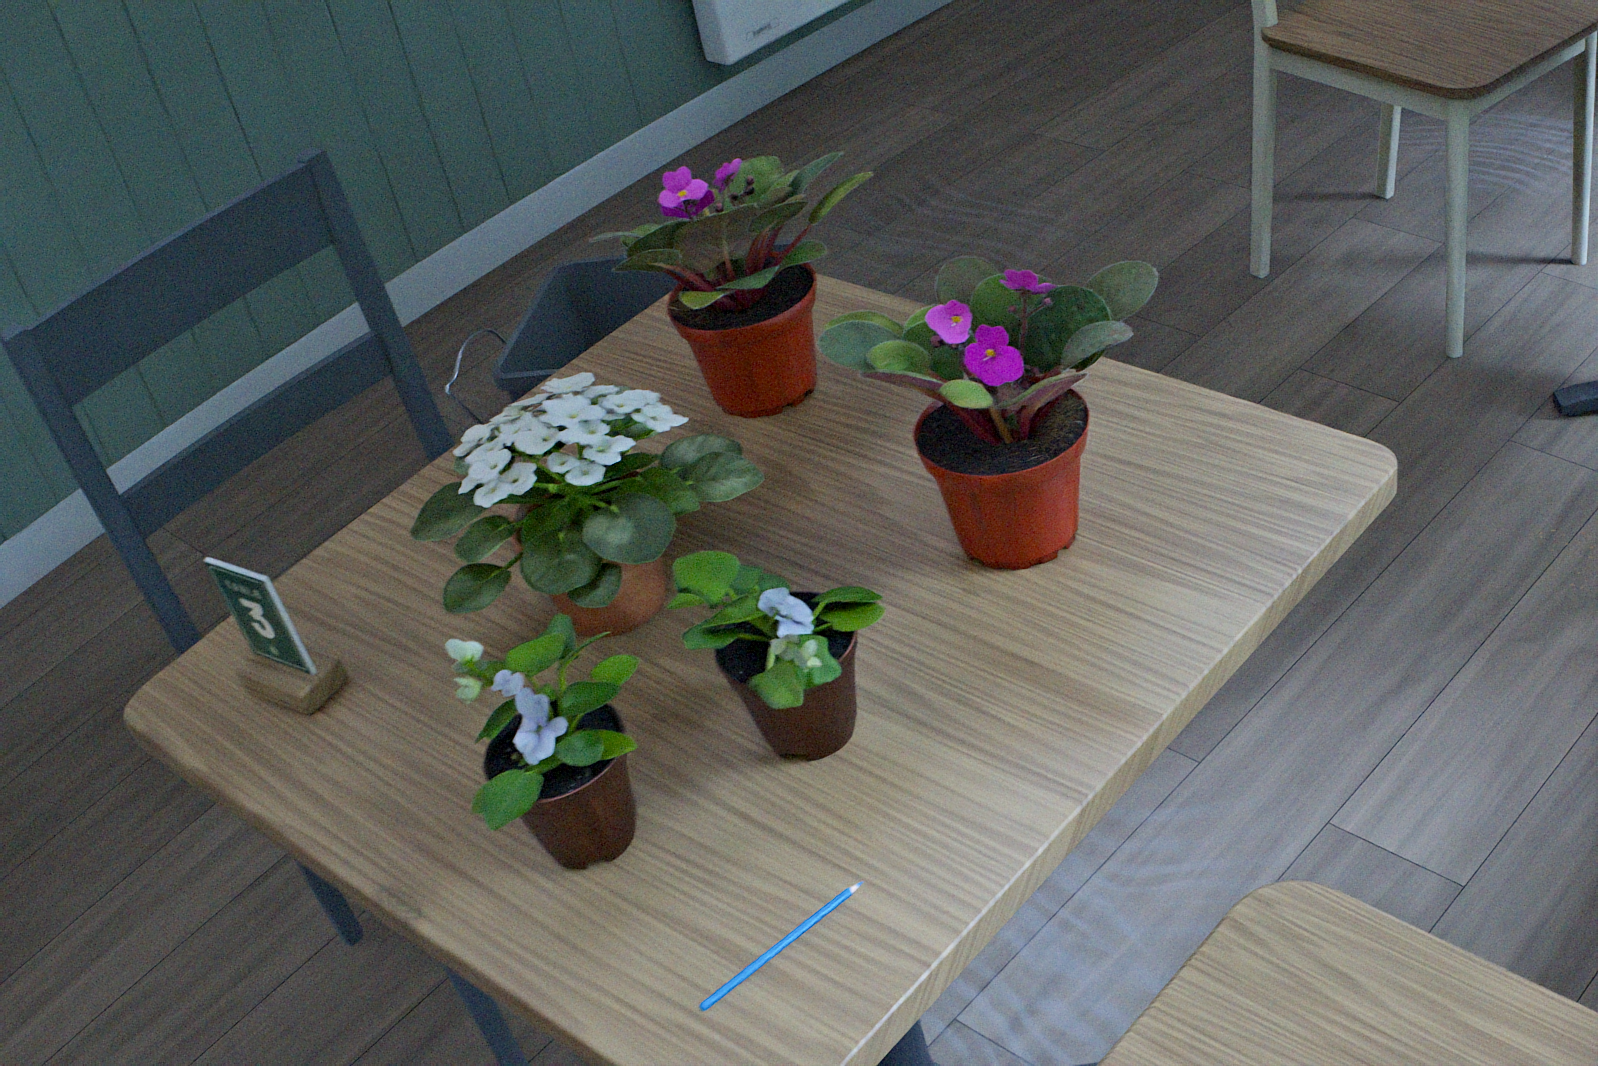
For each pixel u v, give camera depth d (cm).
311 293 290.1
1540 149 312.5
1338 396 263.1
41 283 248.2
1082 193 313.8
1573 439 251.3
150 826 225.0
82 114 241.6
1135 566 122.4
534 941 104.5
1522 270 283.7
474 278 316.8
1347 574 235.2
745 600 104.4
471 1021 197.4
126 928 212.5
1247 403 134.4
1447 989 132.4
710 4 321.4
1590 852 199.2
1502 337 270.6
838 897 104.0
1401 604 230.2
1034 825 107.0
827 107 351.1
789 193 132.8
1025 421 115.3
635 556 110.4
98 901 216.3
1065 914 200.3
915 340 115.6
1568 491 243.3
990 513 118.9
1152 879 202.6
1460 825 203.8
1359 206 302.2
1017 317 115.8
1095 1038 188.5
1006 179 320.4
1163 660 115.7
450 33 289.1
